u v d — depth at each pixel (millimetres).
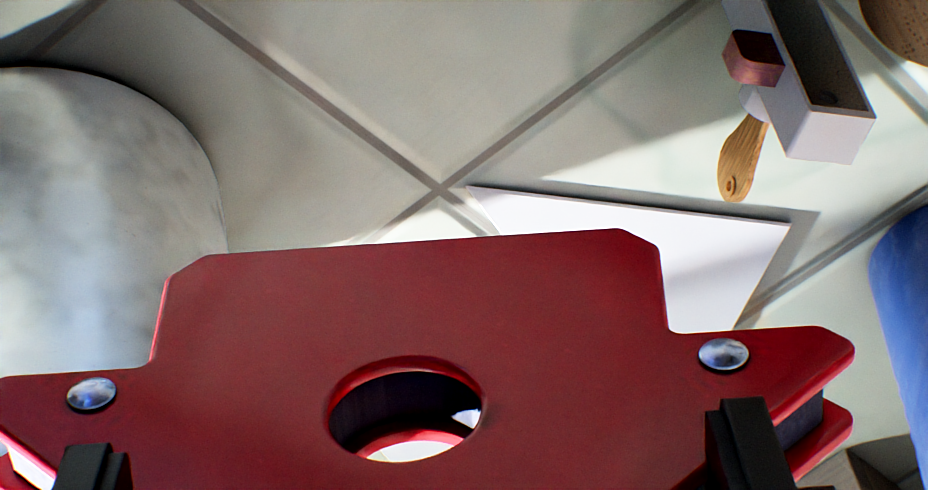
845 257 595
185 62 501
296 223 546
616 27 518
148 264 456
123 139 480
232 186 533
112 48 495
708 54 530
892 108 556
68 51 493
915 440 558
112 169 470
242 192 535
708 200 568
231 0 491
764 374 272
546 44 518
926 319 559
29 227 449
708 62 532
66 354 427
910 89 552
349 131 527
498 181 549
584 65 525
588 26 516
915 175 576
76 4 484
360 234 553
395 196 546
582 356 278
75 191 460
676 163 556
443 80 520
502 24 511
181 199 482
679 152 553
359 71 513
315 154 530
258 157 527
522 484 258
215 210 502
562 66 524
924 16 454
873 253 592
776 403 267
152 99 508
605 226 565
